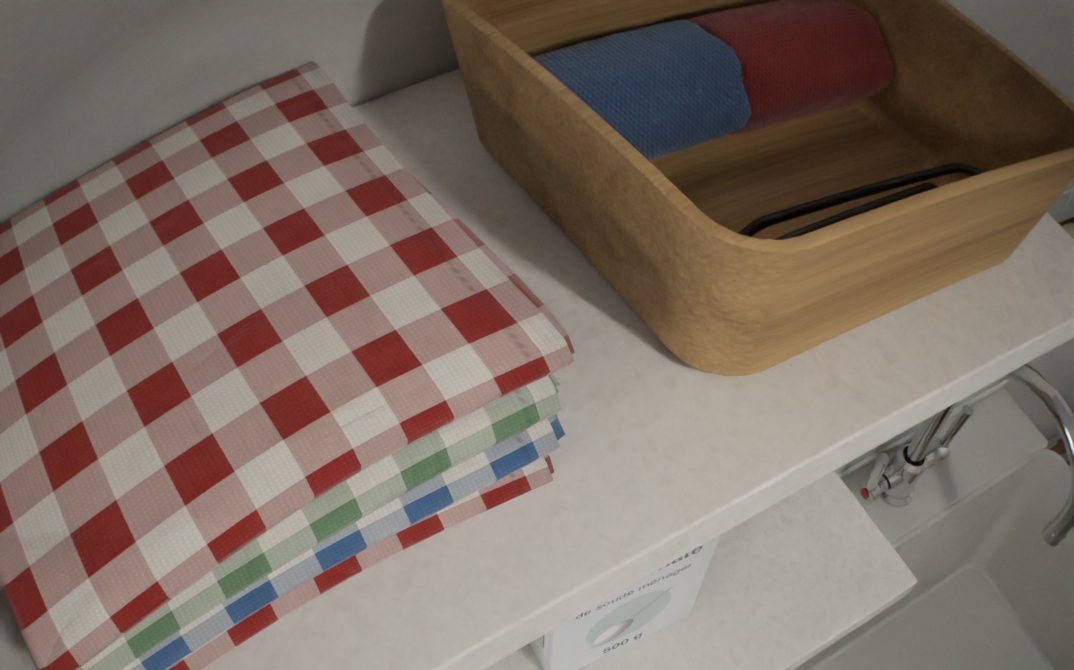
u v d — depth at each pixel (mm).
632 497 325
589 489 325
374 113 389
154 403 257
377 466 272
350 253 275
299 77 309
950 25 321
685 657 649
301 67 313
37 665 238
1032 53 591
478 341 266
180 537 245
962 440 1272
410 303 269
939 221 285
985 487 1249
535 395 283
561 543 319
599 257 340
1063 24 564
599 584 320
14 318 269
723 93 338
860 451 352
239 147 293
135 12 280
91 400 258
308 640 307
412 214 282
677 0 366
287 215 280
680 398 338
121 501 247
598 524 321
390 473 273
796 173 375
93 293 271
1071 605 1390
